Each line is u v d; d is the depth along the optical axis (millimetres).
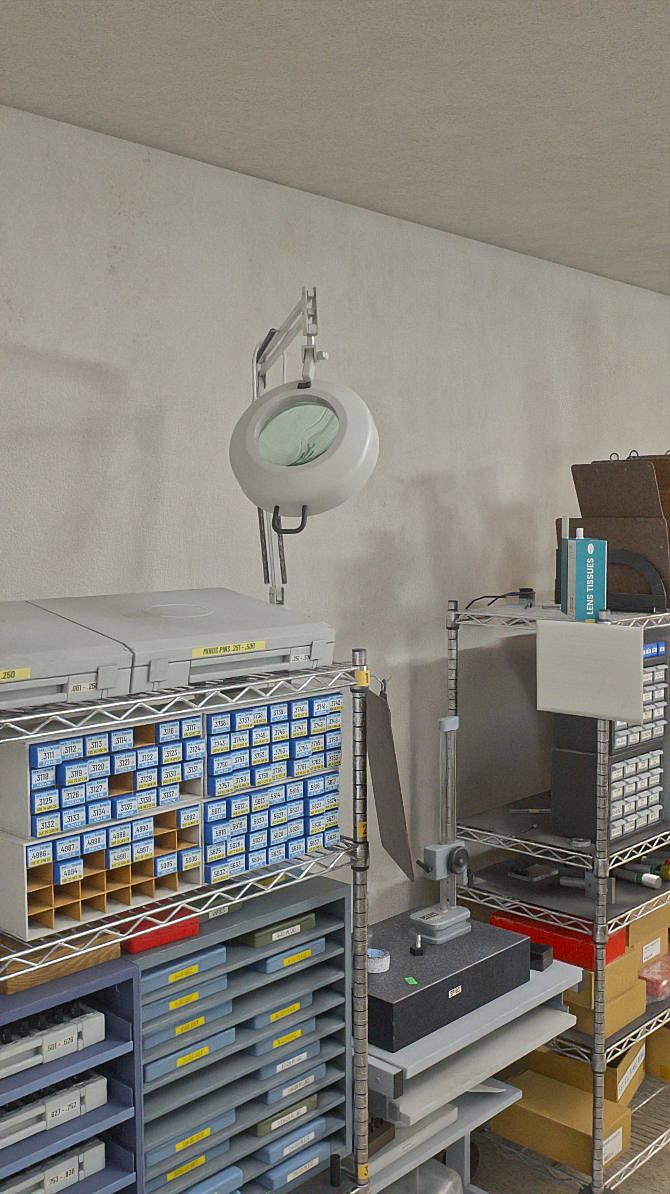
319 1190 2001
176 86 2003
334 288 2745
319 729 1913
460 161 2437
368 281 2832
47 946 1517
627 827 2740
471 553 3197
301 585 2713
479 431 3196
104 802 1608
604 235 3093
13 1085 1540
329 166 2467
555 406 3471
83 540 2262
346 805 2868
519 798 3432
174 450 2416
